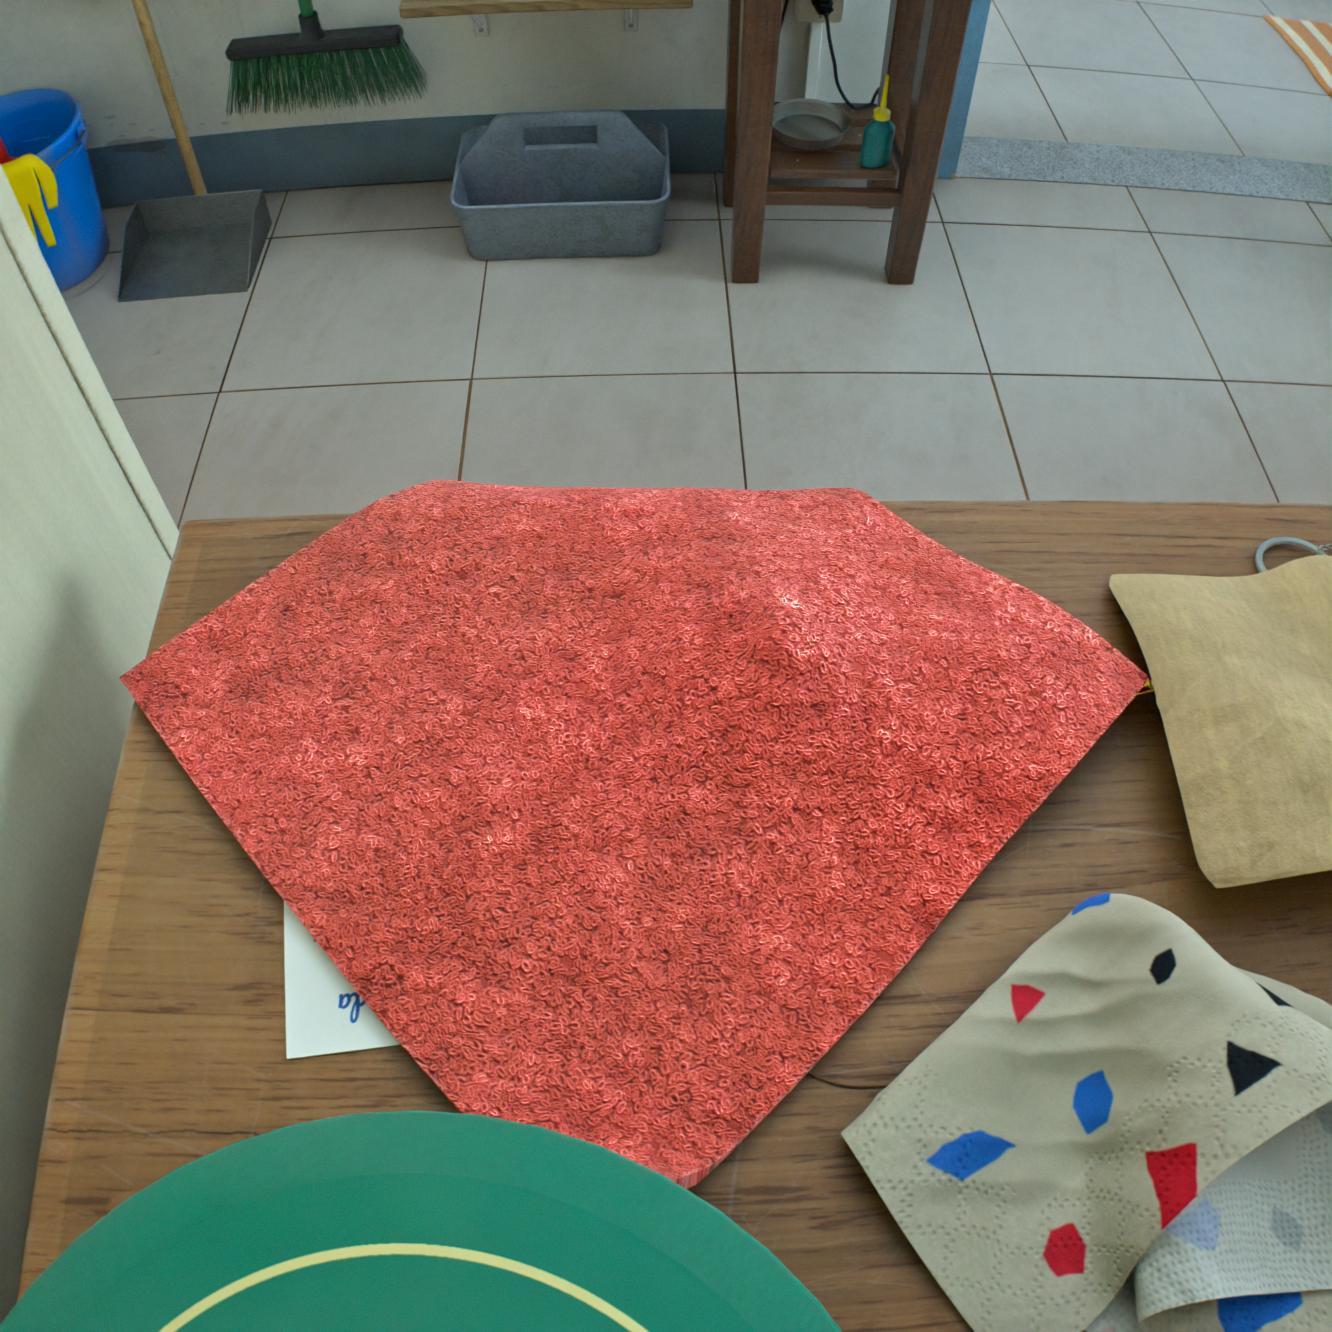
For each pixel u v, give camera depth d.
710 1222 0.200
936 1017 0.292
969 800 0.318
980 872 0.316
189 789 0.327
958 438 1.593
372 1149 0.206
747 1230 0.262
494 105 1.829
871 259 1.825
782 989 0.292
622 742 0.331
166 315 1.744
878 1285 0.254
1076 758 0.320
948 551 0.371
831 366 1.673
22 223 0.347
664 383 1.646
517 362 1.670
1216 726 0.317
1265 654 0.332
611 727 0.334
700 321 1.726
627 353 1.683
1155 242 1.887
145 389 1.644
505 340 1.698
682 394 1.633
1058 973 0.287
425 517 0.379
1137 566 0.378
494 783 0.324
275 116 1.812
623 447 1.573
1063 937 0.293
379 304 1.750
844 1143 0.274
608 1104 0.274
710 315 1.735
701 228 1.865
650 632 0.348
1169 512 0.393
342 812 0.318
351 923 0.300
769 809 0.318
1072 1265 0.254
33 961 0.353
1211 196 1.983
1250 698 0.318
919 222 1.682
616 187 1.820
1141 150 2.063
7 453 0.346
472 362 1.671
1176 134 2.109
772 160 1.642
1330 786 0.296
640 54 1.763
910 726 0.324
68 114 1.709
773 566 0.353
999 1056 0.276
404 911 0.302
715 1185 0.268
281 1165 0.203
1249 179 2.028
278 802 0.320
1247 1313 0.245
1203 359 1.711
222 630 0.353
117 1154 0.267
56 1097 0.274
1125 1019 0.274
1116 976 0.280
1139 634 0.345
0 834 0.338
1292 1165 0.263
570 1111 0.273
